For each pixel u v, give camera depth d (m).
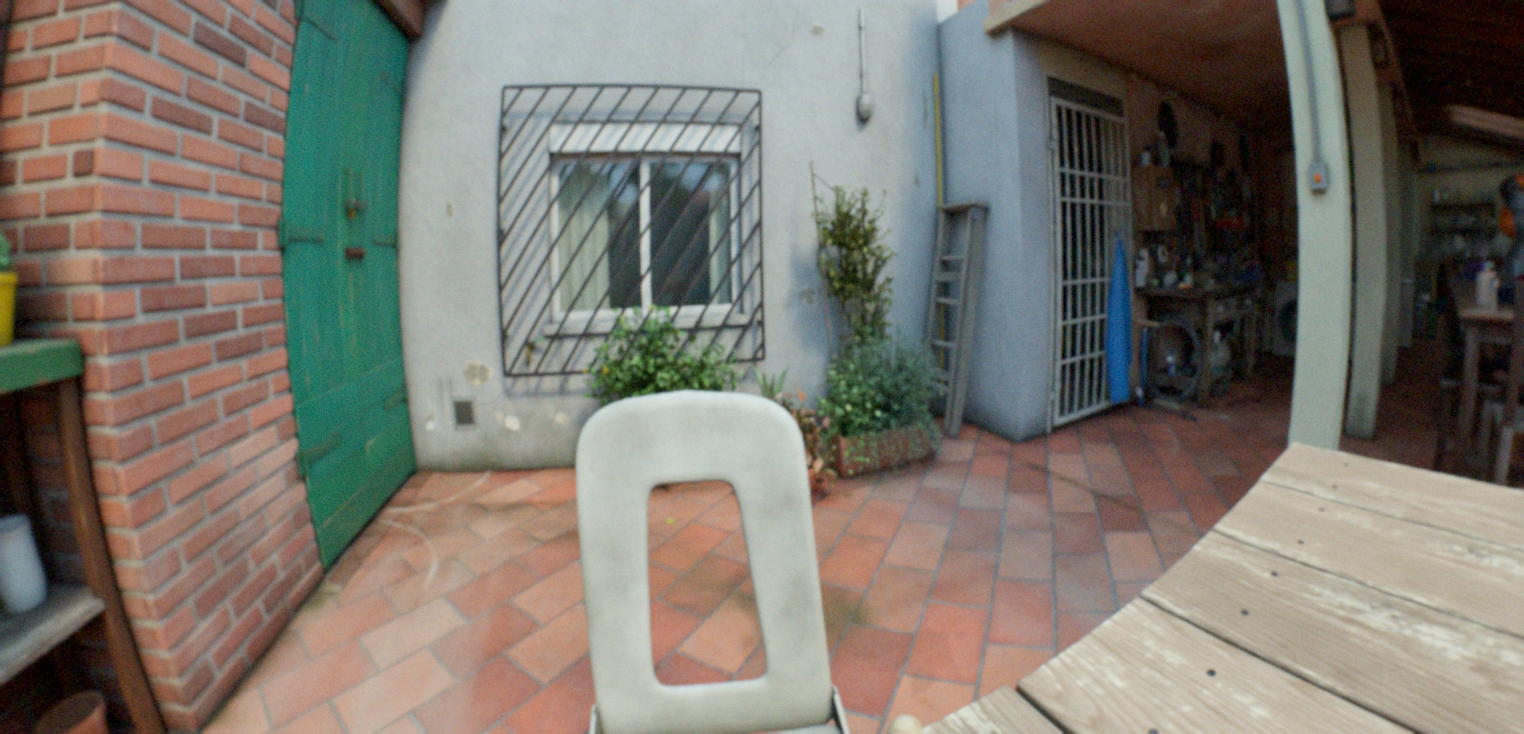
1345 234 1.250
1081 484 2.357
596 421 0.647
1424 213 5.265
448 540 1.669
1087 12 2.659
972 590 1.641
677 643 1.369
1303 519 0.347
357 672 0.856
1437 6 2.206
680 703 0.606
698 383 2.542
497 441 2.467
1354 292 3.408
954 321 3.657
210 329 0.746
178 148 0.613
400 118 2.150
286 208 1.145
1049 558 1.768
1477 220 4.284
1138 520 1.910
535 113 2.548
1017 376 3.050
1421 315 3.795
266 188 1.023
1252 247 4.508
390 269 2.087
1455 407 1.689
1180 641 0.262
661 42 2.852
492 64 2.416
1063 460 2.683
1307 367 1.369
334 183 1.489
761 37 3.117
